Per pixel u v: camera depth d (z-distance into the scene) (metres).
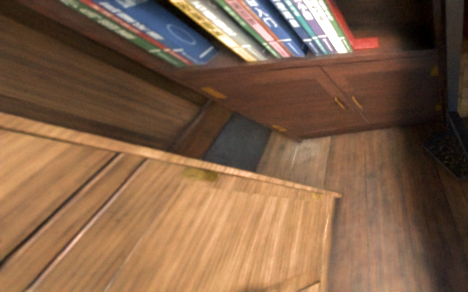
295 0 0.430
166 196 0.275
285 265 0.423
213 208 0.324
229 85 0.564
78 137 0.219
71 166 0.210
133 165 0.254
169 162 0.291
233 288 0.318
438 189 0.775
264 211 0.413
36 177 0.190
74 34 0.469
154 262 0.245
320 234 0.567
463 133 0.699
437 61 0.639
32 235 0.182
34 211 0.184
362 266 0.598
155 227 0.254
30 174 0.188
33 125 0.196
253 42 0.510
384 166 0.848
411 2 0.639
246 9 0.434
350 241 0.646
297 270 0.449
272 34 0.491
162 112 0.590
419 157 0.882
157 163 0.276
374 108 0.800
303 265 0.470
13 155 0.183
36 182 0.189
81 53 0.472
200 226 0.300
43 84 0.410
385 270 0.591
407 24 0.705
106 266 0.212
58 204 0.197
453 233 0.664
